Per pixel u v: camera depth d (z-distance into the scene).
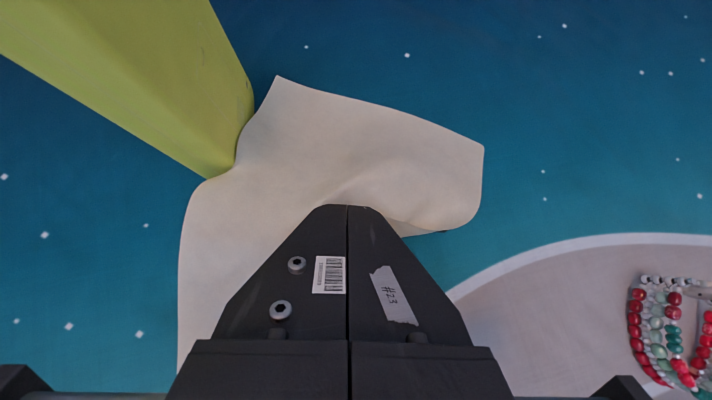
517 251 0.170
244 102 0.155
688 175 0.190
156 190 0.162
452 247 0.168
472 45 0.200
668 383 0.151
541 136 0.188
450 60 0.196
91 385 0.139
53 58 0.061
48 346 0.141
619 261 0.174
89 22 0.056
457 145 0.176
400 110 0.184
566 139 0.189
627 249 0.176
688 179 0.190
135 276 0.151
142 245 0.155
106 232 0.155
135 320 0.147
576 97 0.197
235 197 0.122
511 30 0.205
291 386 0.053
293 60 0.186
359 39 0.194
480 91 0.192
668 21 0.218
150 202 0.160
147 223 0.157
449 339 0.072
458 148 0.174
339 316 0.074
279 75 0.183
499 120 0.188
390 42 0.195
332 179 0.133
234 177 0.128
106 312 0.146
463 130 0.185
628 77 0.204
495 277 0.166
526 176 0.181
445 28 0.201
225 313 0.072
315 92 0.181
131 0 0.069
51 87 0.170
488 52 0.199
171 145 0.106
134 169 0.163
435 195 0.144
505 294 0.164
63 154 0.162
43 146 0.162
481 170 0.168
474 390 0.055
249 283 0.081
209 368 0.054
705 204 0.186
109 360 0.142
